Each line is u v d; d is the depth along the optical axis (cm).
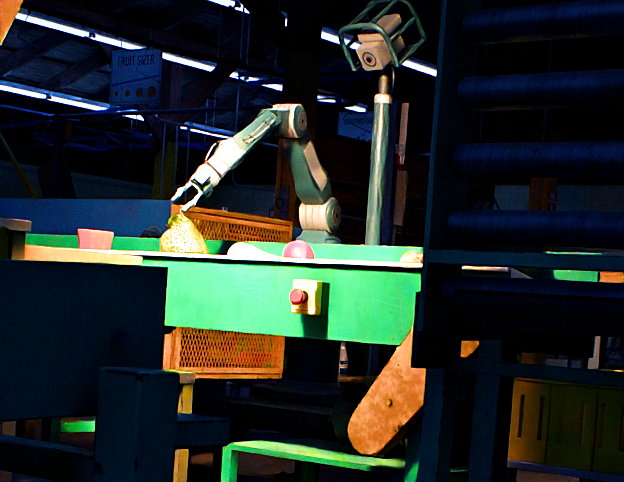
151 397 79.3
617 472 279.6
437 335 194.5
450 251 185.6
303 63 935.7
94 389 81.2
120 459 79.4
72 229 563.0
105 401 80.1
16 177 1823.6
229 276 347.7
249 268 343.6
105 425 80.1
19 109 1614.9
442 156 188.5
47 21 1338.3
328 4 915.2
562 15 177.6
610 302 174.0
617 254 1601.6
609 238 174.4
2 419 75.9
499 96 183.7
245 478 551.8
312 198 419.8
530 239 181.6
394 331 317.1
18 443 85.9
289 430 417.0
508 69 1691.6
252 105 1273.4
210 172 369.6
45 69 1602.9
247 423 428.5
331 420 413.5
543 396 289.7
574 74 177.4
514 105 183.4
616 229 173.4
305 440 376.5
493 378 209.2
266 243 396.8
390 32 417.1
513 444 294.2
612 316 175.1
